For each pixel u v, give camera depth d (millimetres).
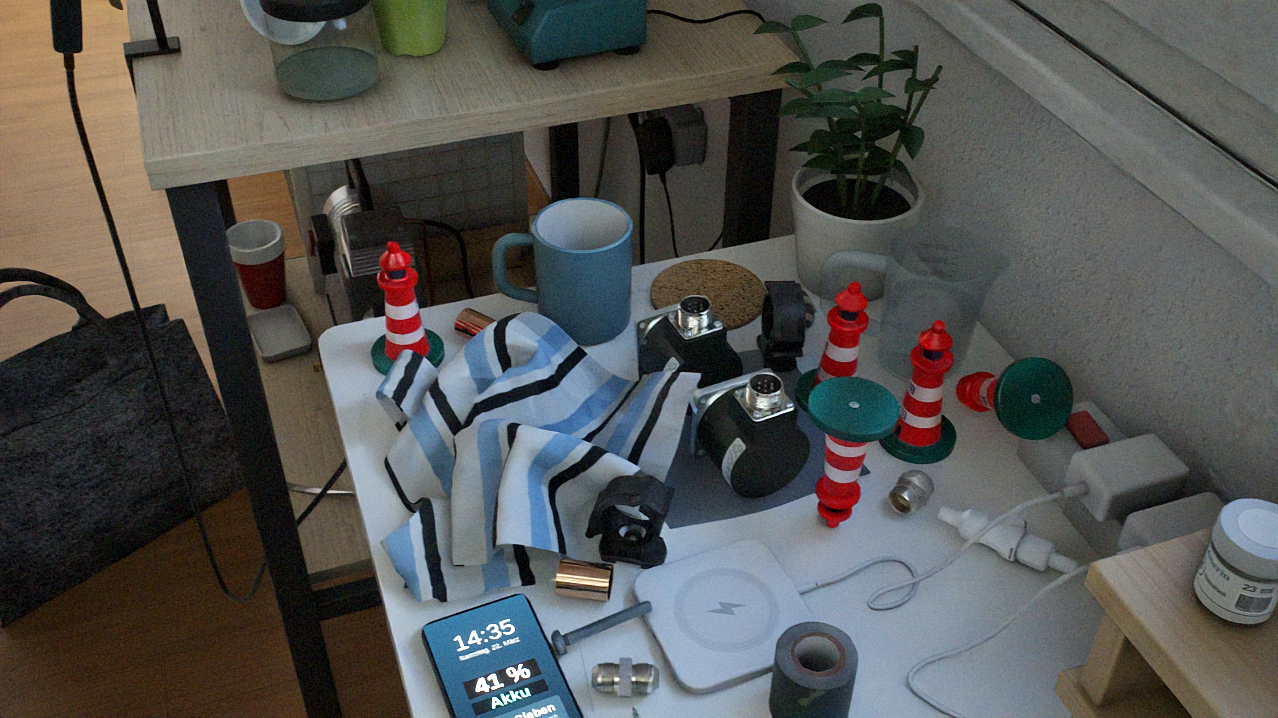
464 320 1009
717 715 749
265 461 1306
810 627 738
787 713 729
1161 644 603
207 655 1710
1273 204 722
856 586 828
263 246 1804
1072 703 693
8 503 1669
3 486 1656
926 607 815
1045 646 792
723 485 897
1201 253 805
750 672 763
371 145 1117
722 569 825
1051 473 884
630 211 2002
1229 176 746
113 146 2760
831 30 1220
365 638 1734
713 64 1206
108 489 1762
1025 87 877
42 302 2320
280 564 1403
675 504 882
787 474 884
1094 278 913
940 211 1097
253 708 1645
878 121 979
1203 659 596
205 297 1164
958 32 942
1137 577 635
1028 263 987
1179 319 837
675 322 916
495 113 1140
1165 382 863
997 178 1004
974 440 938
